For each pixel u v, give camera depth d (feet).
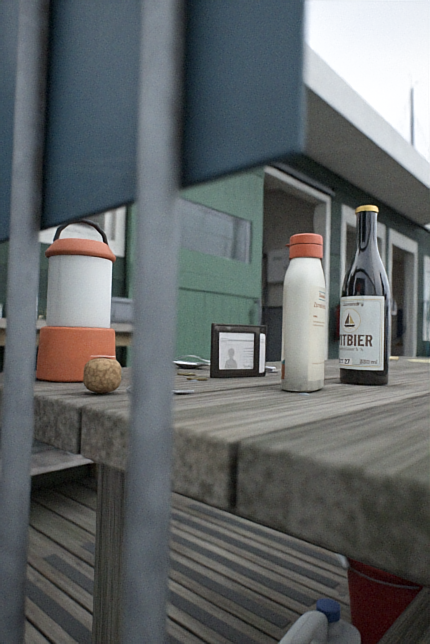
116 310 6.719
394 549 0.585
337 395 1.436
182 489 0.848
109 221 8.664
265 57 0.476
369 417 1.035
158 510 0.514
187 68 0.559
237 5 0.506
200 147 0.537
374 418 1.024
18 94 0.773
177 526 6.178
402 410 1.155
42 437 1.220
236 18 0.507
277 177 12.700
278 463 0.711
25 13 0.775
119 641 1.656
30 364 0.771
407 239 20.402
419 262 21.629
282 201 17.048
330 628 3.060
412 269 21.204
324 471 0.657
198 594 4.582
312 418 1.012
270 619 4.183
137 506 0.512
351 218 16.165
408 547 0.573
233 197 10.969
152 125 0.524
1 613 0.743
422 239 21.979
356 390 1.596
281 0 0.465
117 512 1.696
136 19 0.636
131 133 0.632
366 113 12.253
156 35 0.527
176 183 0.536
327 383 1.823
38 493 7.298
